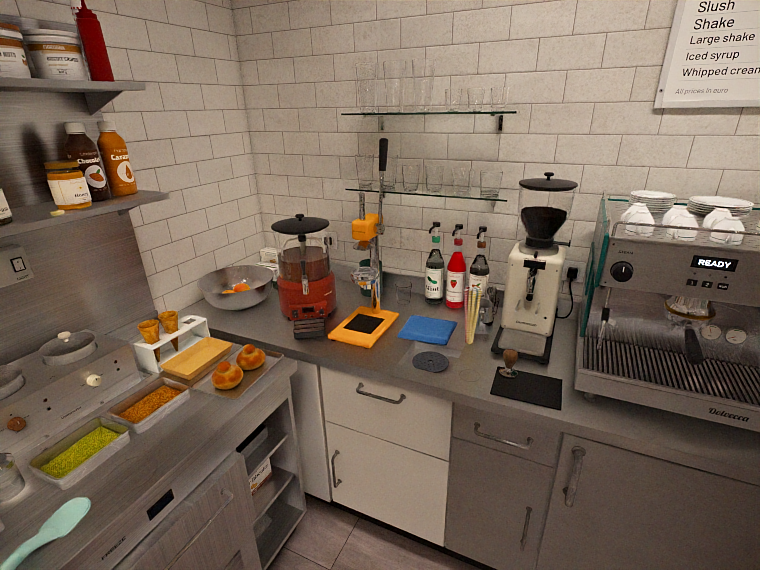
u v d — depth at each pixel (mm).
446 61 1507
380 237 1904
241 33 1813
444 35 1478
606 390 1118
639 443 1061
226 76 1820
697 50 1205
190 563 1095
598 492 1174
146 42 1477
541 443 1223
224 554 1218
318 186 1943
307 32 1686
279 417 1557
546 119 1442
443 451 1402
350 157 1816
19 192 1202
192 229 1783
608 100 1347
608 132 1379
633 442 1067
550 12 1324
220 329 1631
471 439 1330
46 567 791
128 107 1455
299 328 1578
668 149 1328
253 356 1359
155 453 1048
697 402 1029
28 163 1210
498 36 1409
